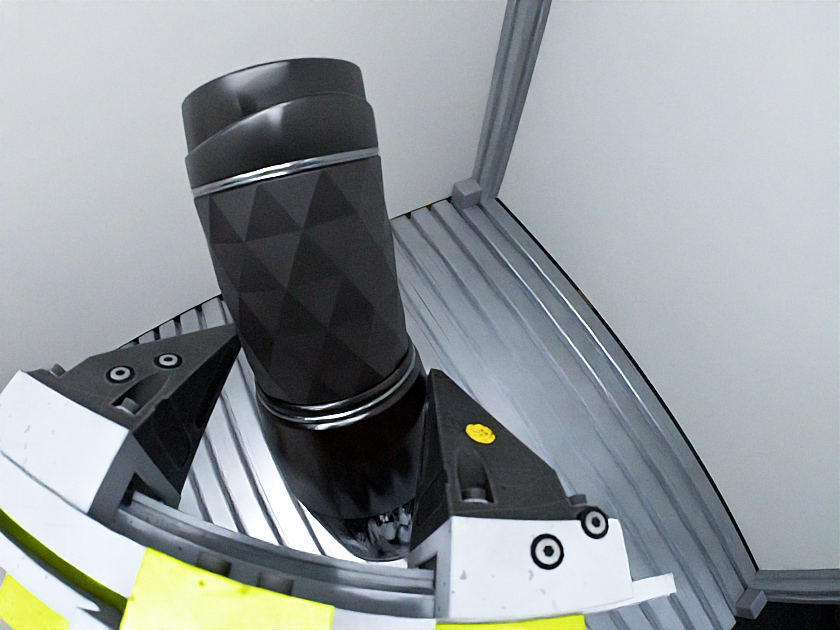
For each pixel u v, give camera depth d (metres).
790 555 0.174
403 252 0.424
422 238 0.422
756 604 0.175
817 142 0.109
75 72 0.119
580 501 0.071
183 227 0.273
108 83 0.142
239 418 0.303
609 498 0.289
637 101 0.223
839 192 0.107
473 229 0.447
